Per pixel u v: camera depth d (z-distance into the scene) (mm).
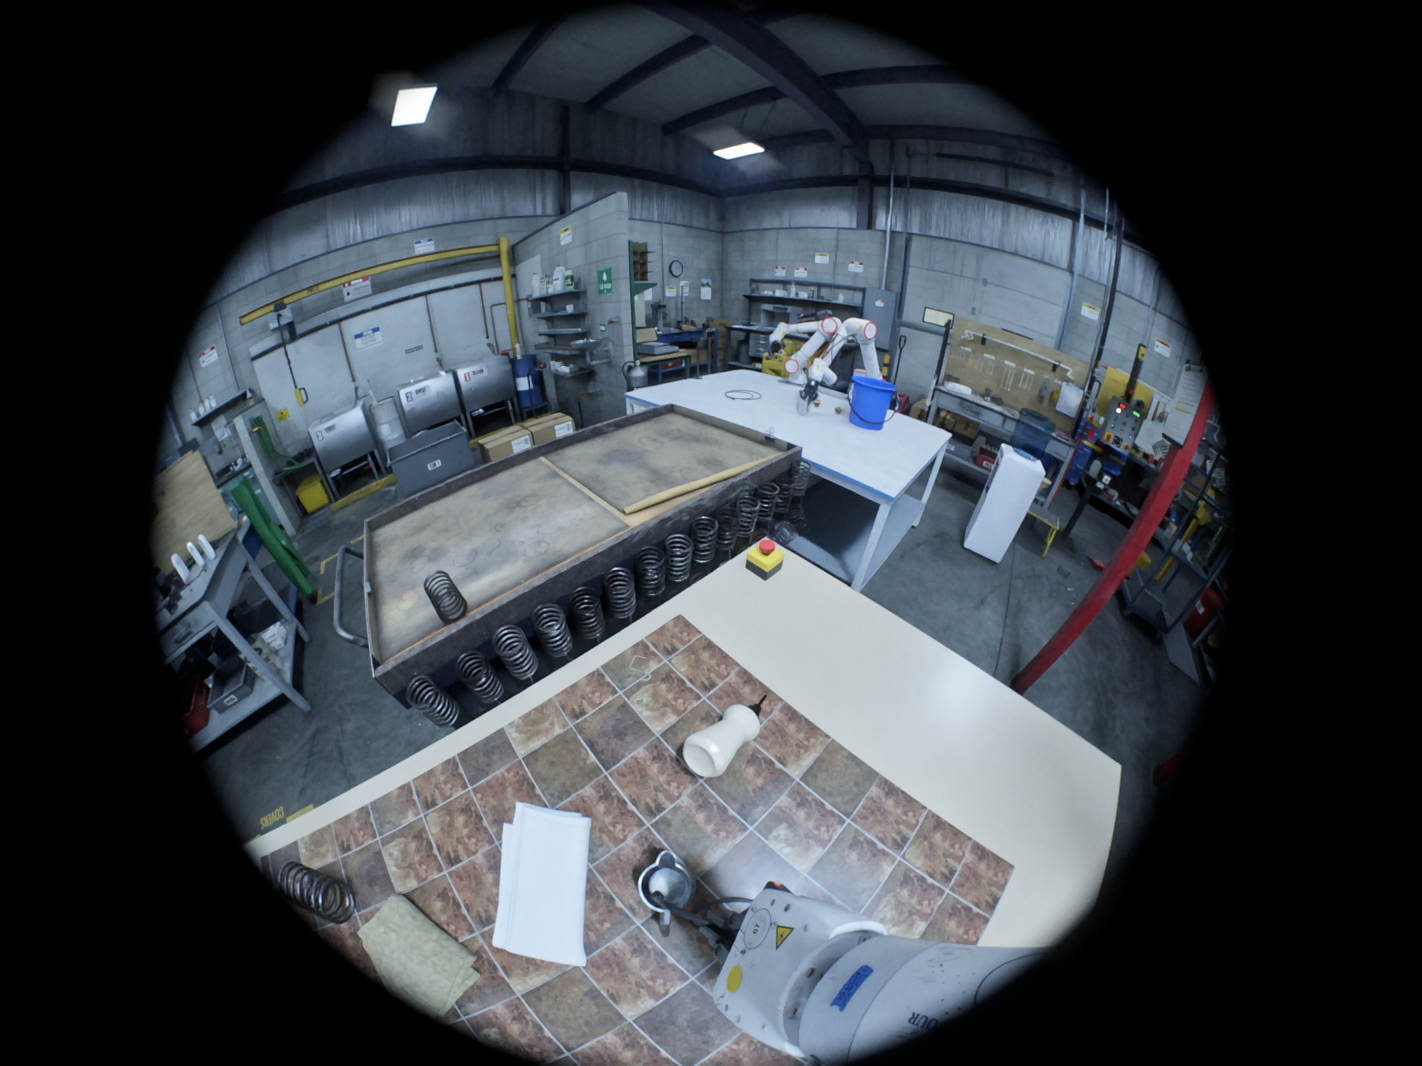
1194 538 1696
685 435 1644
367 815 354
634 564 1021
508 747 518
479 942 247
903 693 598
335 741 1038
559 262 2945
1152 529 609
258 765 754
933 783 446
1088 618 907
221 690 803
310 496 2658
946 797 421
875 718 564
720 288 6301
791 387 2565
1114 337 2066
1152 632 1320
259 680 972
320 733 1041
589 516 1112
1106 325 1396
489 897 310
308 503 2663
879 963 68
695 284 5856
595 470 1366
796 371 2416
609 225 2257
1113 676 1180
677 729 568
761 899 166
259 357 1792
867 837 396
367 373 2978
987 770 439
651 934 300
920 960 58
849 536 1965
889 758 498
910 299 4016
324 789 838
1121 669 1194
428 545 993
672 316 5904
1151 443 2134
